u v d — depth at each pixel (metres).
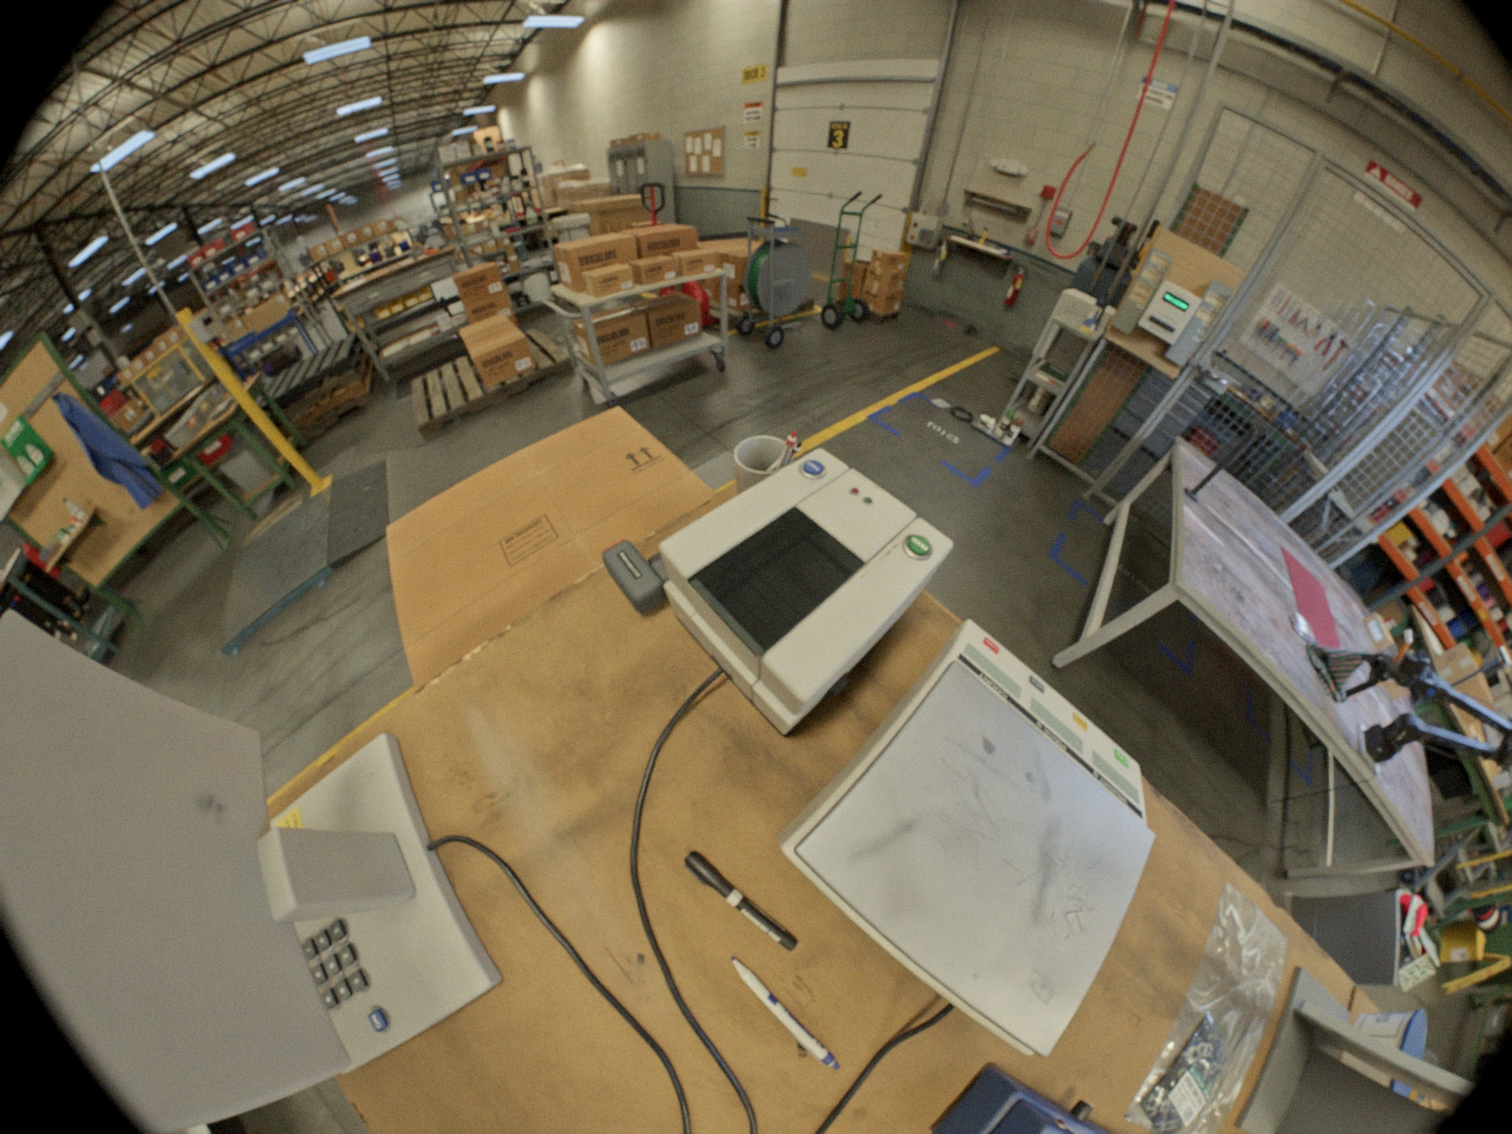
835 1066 0.169
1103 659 1.374
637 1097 0.139
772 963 0.232
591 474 0.776
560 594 0.437
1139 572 1.712
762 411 2.241
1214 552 0.871
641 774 0.326
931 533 0.350
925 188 3.024
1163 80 1.049
